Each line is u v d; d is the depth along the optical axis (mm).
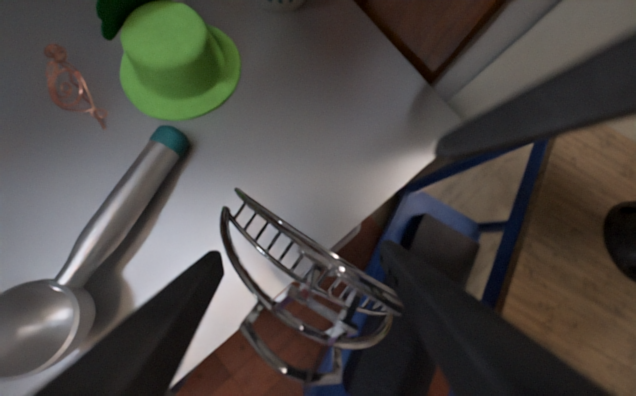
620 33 163
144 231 215
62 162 218
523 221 420
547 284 387
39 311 184
